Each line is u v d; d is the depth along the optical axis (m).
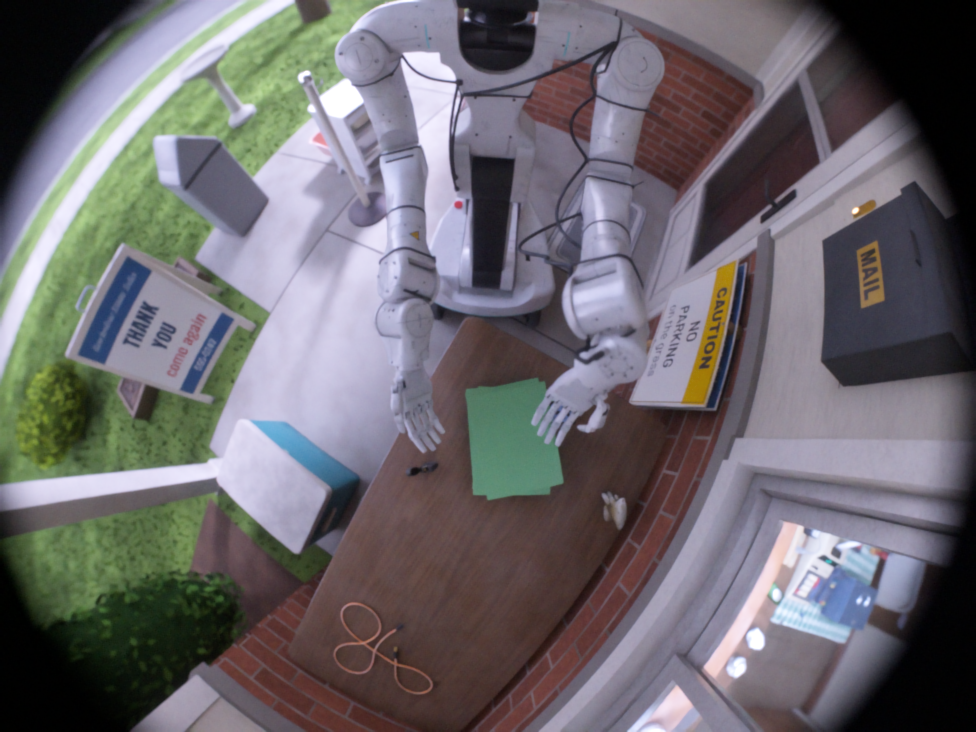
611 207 0.427
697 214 1.129
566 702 0.393
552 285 1.132
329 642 0.605
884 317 0.176
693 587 0.388
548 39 0.281
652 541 0.561
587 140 1.696
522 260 1.148
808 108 0.402
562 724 0.351
